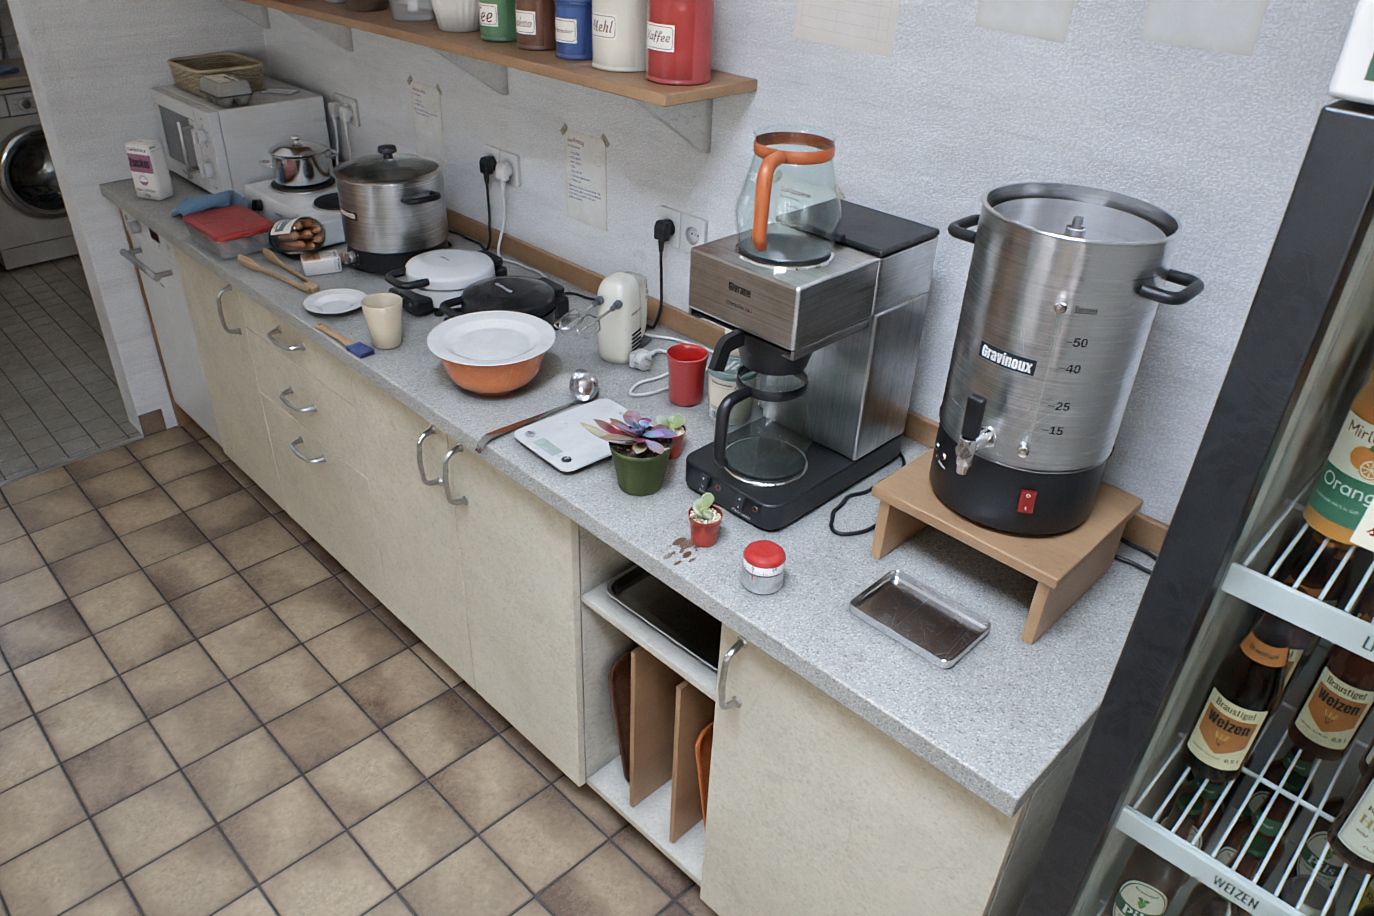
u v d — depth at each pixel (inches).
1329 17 44.31
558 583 71.05
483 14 78.85
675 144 78.22
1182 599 32.99
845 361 61.26
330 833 81.34
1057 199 50.85
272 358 97.91
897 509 57.42
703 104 73.00
